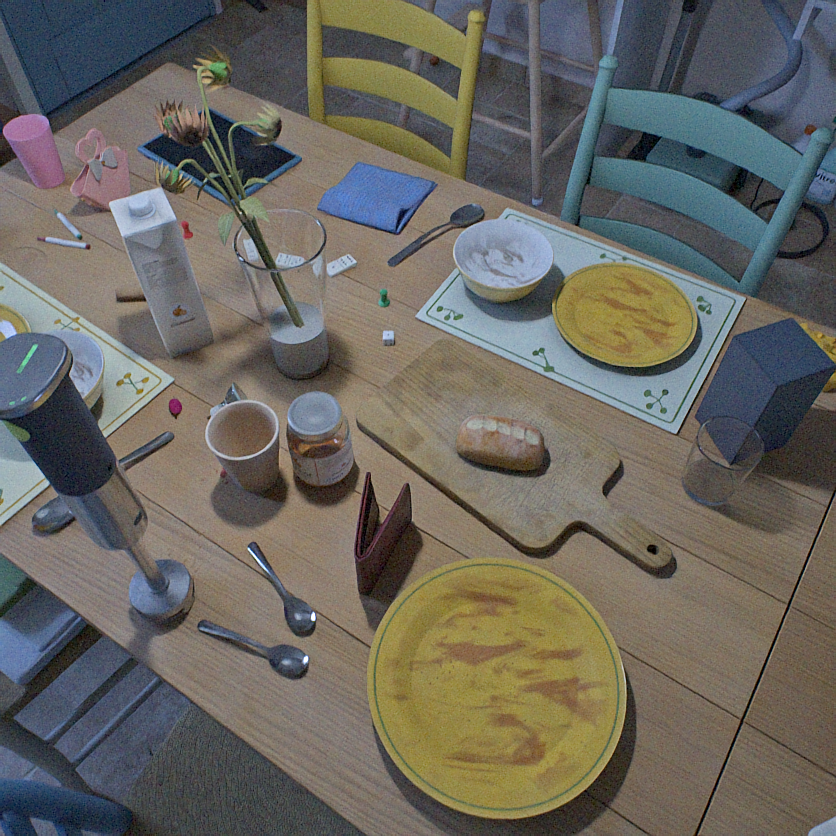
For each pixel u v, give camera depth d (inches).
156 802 40.83
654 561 34.67
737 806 29.42
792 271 89.68
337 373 42.14
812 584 34.74
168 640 33.35
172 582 33.66
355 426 40.03
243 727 31.20
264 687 32.15
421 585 33.53
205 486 37.93
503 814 28.20
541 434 37.20
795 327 35.53
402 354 42.93
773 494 37.50
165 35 119.70
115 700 61.20
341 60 61.51
